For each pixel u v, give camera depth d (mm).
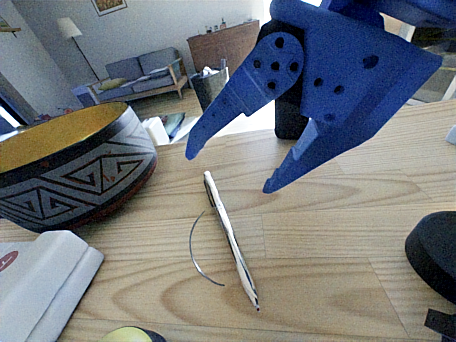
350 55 58
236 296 109
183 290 118
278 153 208
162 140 1576
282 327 94
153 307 114
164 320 107
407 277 98
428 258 89
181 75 3528
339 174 164
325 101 68
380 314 90
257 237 135
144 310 114
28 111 3016
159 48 3376
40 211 139
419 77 64
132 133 175
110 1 2978
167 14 3040
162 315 110
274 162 197
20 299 93
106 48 3441
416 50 59
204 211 165
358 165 168
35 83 3304
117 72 3468
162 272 130
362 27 54
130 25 3178
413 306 89
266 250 126
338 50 58
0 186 123
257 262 121
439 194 130
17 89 3038
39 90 3355
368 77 61
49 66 3570
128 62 3353
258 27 2752
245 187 178
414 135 182
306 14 55
